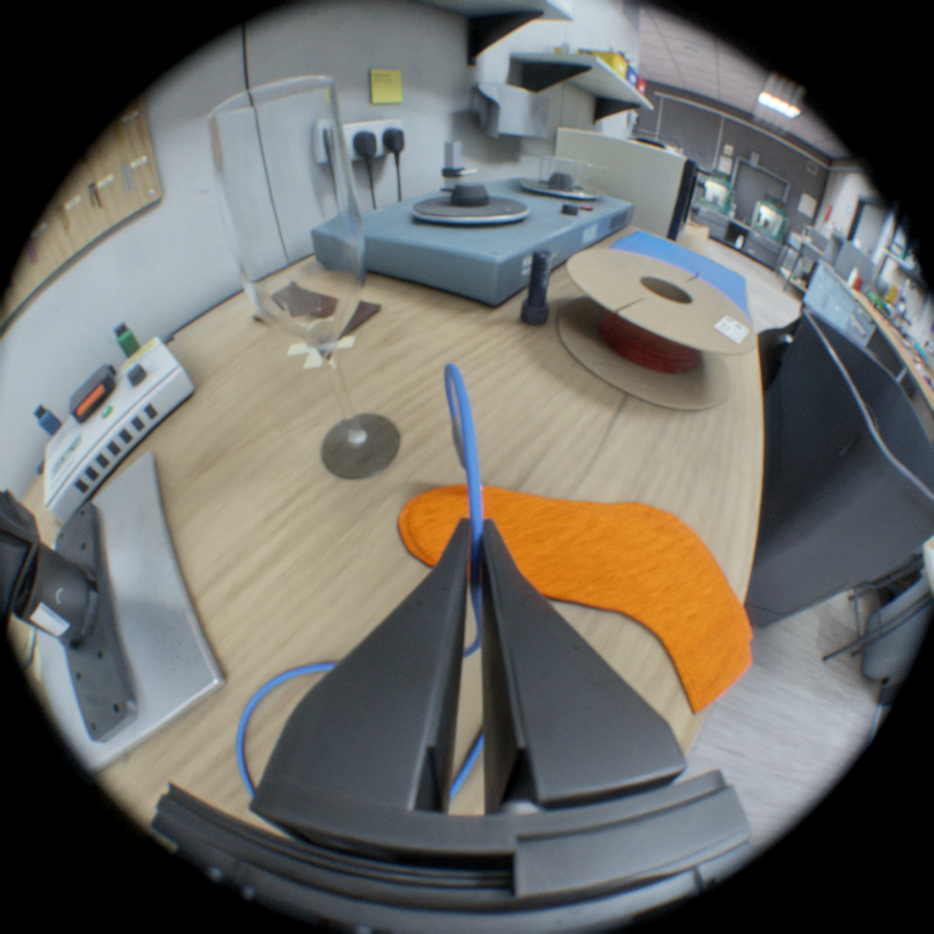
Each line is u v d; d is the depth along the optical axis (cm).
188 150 21.7
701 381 28.3
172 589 15.6
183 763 9.7
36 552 8.8
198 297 37.3
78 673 9.5
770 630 86.7
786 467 60.1
